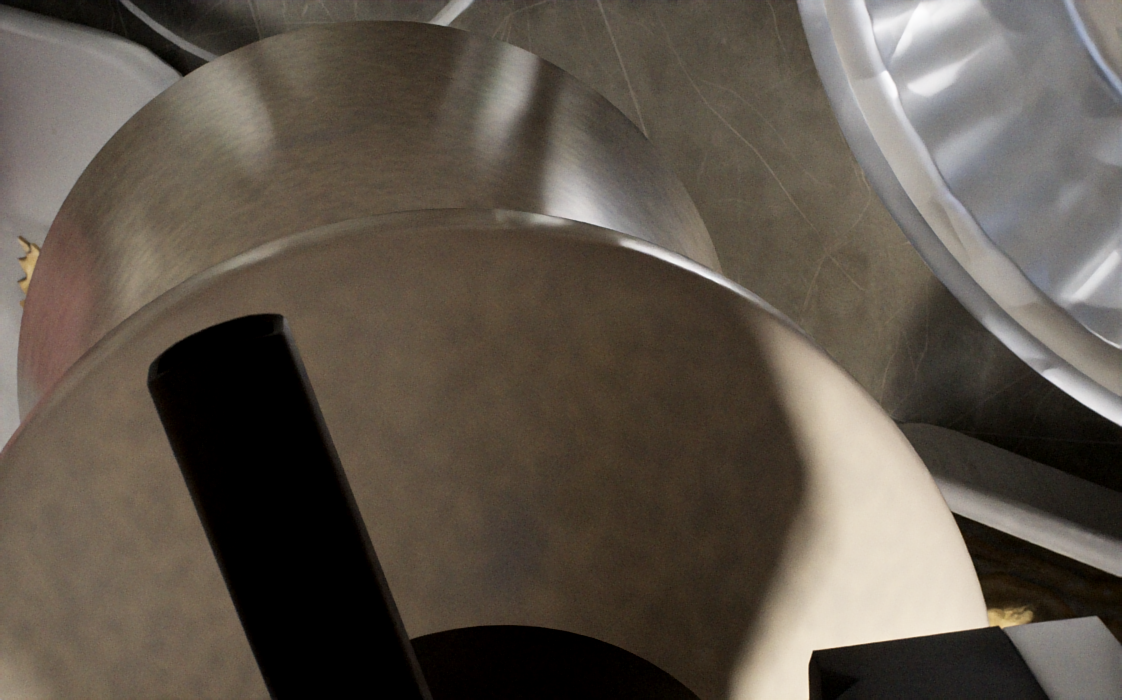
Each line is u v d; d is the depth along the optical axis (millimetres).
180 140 223
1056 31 421
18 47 565
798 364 142
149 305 144
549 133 219
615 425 135
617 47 477
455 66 229
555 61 486
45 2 556
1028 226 408
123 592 133
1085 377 402
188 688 130
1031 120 415
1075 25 422
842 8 402
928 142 406
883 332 468
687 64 470
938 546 145
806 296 475
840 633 138
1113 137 420
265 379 89
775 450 139
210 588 131
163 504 134
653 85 476
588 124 231
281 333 90
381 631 91
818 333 476
